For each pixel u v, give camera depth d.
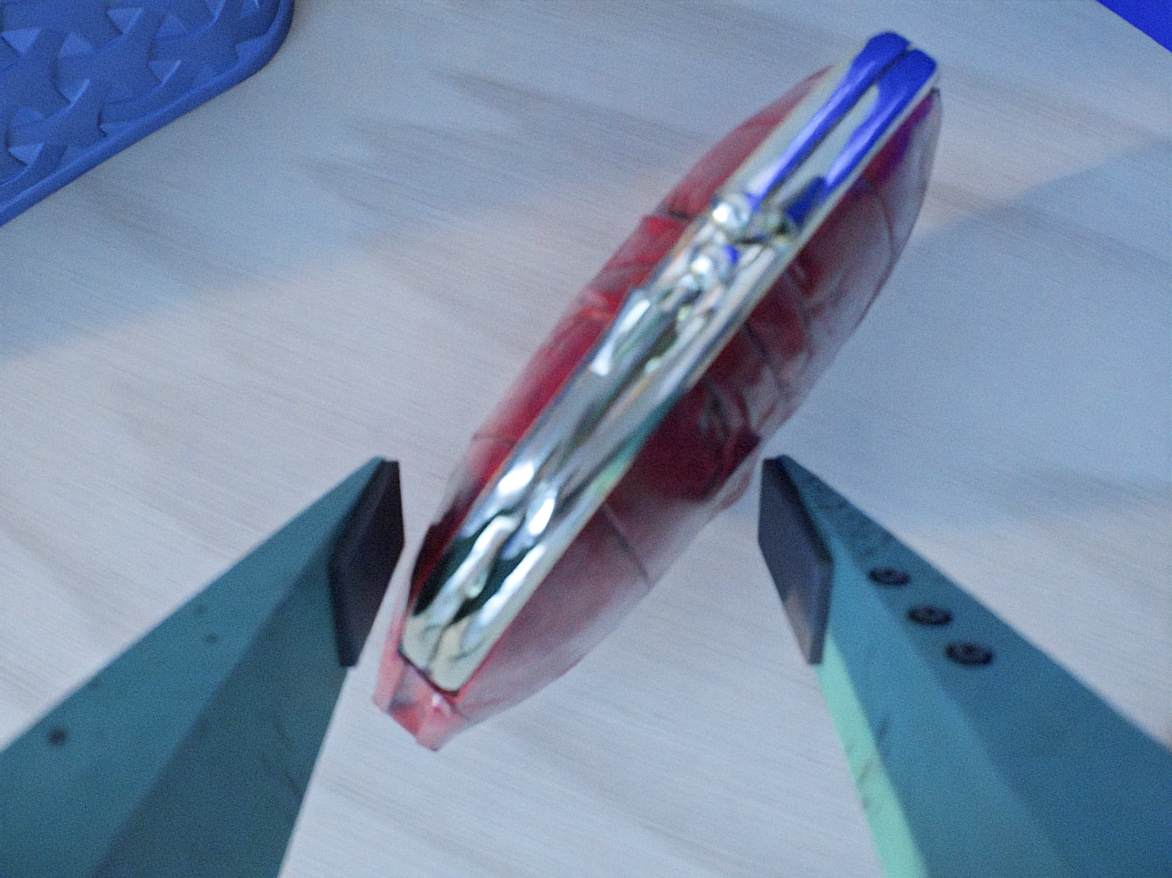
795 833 0.172
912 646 0.072
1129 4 0.190
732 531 0.181
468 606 0.098
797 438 0.184
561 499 0.092
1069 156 0.191
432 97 0.198
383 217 0.194
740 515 0.182
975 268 0.188
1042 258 0.187
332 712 0.096
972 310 0.186
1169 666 0.174
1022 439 0.182
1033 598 0.177
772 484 0.119
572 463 0.092
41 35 0.154
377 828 0.175
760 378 0.104
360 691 0.179
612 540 0.103
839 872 0.171
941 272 0.188
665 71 0.197
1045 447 0.182
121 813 0.050
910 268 0.188
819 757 0.174
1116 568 0.177
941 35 0.196
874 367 0.185
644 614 0.180
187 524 0.185
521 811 0.175
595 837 0.174
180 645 0.071
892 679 0.076
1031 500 0.180
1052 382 0.183
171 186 0.197
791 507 0.109
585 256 0.191
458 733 0.132
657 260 0.100
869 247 0.109
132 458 0.188
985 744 0.058
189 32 0.178
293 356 0.190
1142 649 0.175
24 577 0.185
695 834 0.173
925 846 0.066
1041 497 0.180
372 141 0.197
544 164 0.194
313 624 0.090
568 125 0.195
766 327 0.100
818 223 0.095
